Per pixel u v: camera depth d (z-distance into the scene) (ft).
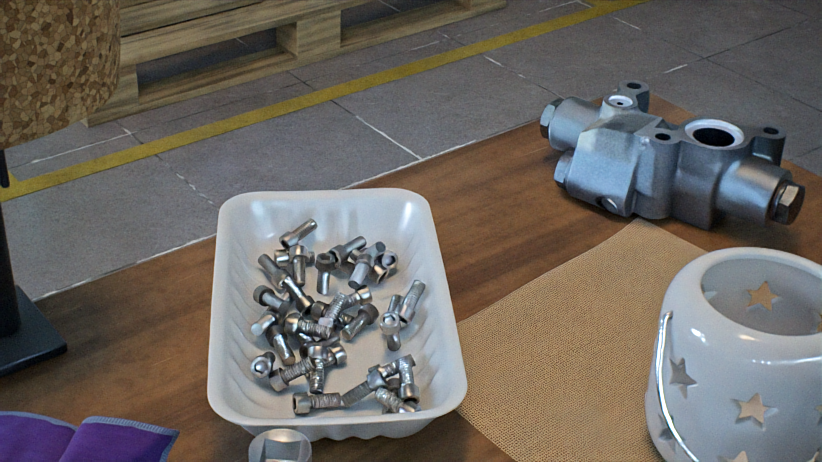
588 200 2.762
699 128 2.697
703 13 10.052
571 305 2.463
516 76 8.947
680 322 1.930
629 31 9.700
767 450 1.915
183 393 2.208
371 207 2.579
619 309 2.457
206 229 7.099
